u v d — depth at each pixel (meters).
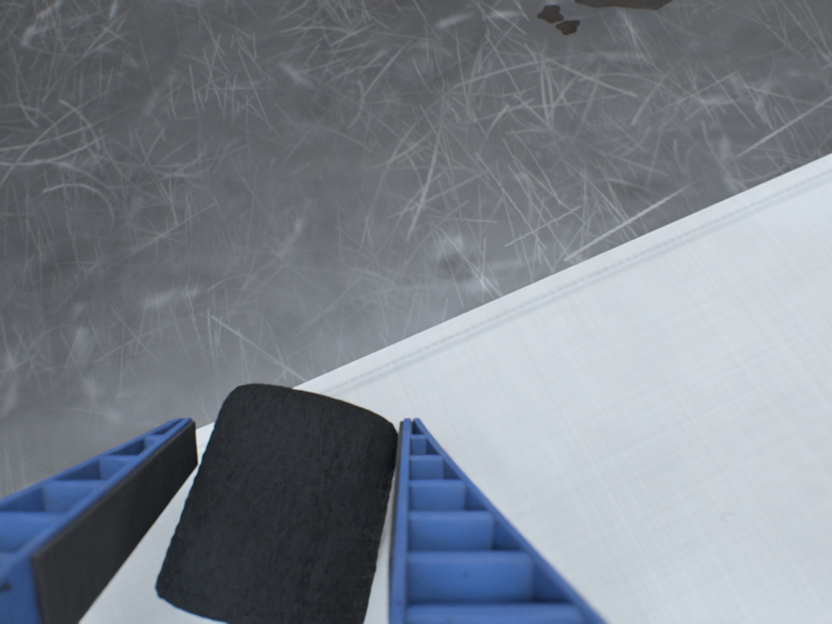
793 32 0.220
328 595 0.120
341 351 0.186
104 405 0.185
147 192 0.214
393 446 0.142
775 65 0.215
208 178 0.215
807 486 0.159
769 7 0.225
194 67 0.235
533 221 0.198
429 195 0.205
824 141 0.201
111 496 0.104
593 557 0.157
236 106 0.226
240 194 0.211
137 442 0.128
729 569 0.153
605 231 0.195
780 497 0.159
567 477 0.165
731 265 0.185
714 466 0.163
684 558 0.155
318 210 0.206
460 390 0.176
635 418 0.170
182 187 0.214
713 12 0.226
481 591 0.083
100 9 0.252
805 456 0.162
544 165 0.206
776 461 0.162
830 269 0.182
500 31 0.231
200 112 0.226
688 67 0.217
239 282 0.198
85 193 0.216
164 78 0.234
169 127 0.225
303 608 0.116
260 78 0.231
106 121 0.228
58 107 0.233
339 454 0.128
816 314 0.177
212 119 0.225
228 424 0.133
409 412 0.175
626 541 0.158
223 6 0.247
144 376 0.188
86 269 0.204
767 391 0.170
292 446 0.125
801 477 0.160
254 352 0.188
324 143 0.217
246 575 0.115
